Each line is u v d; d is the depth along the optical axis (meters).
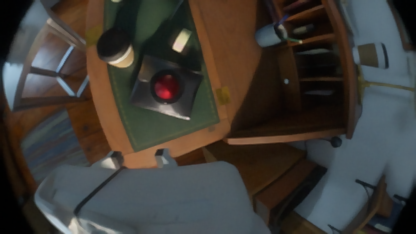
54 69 0.510
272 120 0.407
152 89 0.251
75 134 0.706
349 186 0.333
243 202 0.067
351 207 0.287
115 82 0.242
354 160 0.321
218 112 0.353
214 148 0.923
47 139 0.531
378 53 0.084
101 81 0.227
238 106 0.375
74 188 0.053
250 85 0.381
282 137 0.300
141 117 0.279
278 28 0.318
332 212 0.412
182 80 0.273
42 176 0.439
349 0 0.129
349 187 0.332
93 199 0.055
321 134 0.251
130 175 0.085
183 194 0.074
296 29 0.306
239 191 0.076
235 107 0.371
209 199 0.071
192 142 0.337
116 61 0.171
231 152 0.814
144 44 0.254
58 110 0.598
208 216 0.061
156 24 0.253
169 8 0.255
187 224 0.053
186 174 0.092
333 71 0.336
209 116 0.344
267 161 0.624
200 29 0.298
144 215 0.057
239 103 0.375
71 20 0.468
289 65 0.373
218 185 0.082
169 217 0.058
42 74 0.297
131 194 0.068
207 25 0.303
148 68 0.245
